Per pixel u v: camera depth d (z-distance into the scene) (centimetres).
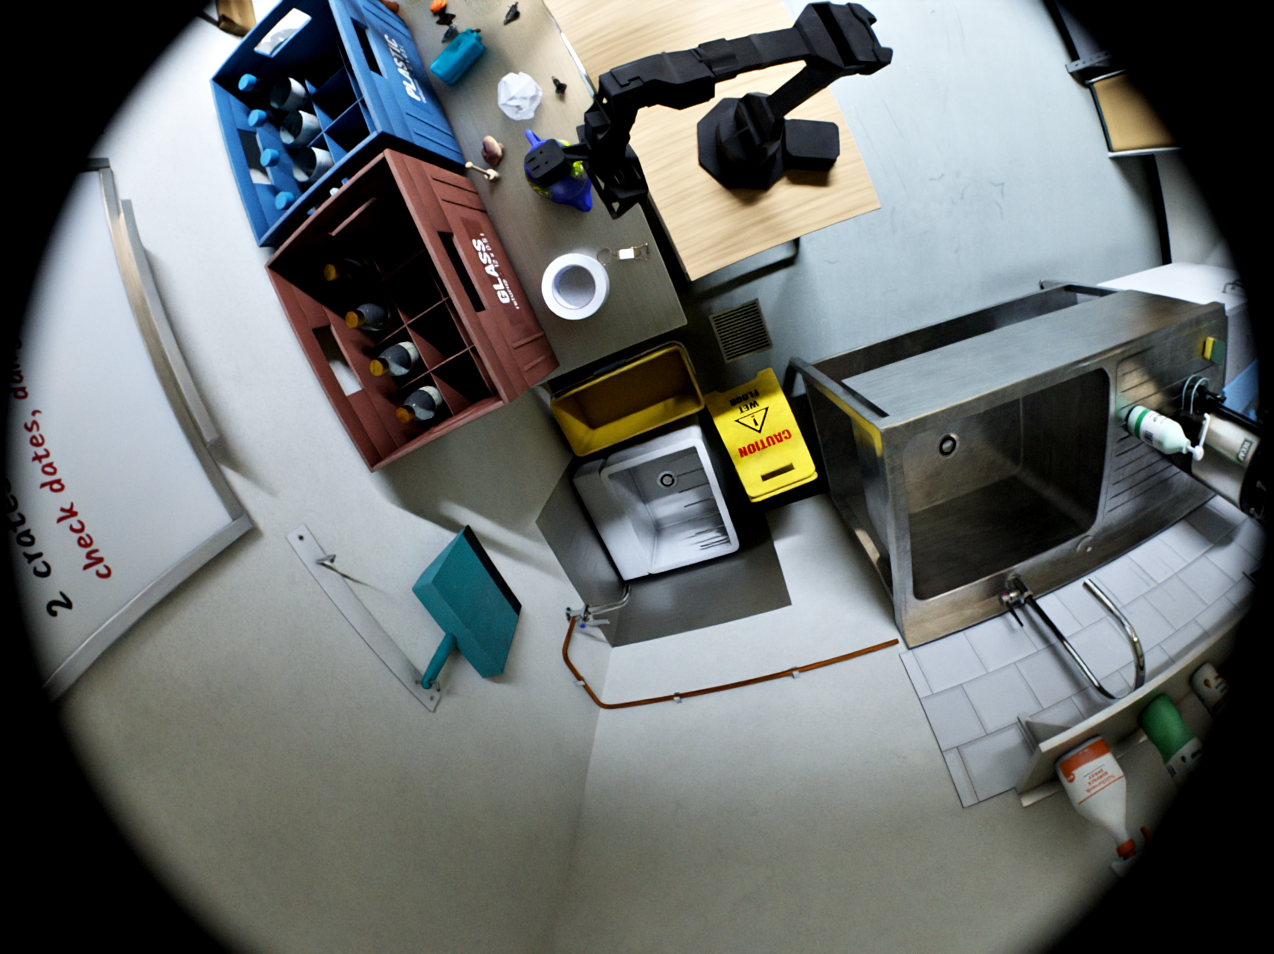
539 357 71.5
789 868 62.4
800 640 115.1
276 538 49.2
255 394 50.7
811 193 76.6
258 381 51.6
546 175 43.7
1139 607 62.5
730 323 155.6
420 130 50.6
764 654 116.3
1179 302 59.8
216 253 45.0
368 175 44.9
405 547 73.8
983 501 111.8
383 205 55.8
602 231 69.4
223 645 36.7
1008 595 85.4
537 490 131.7
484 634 77.7
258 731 36.5
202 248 42.3
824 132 66.4
